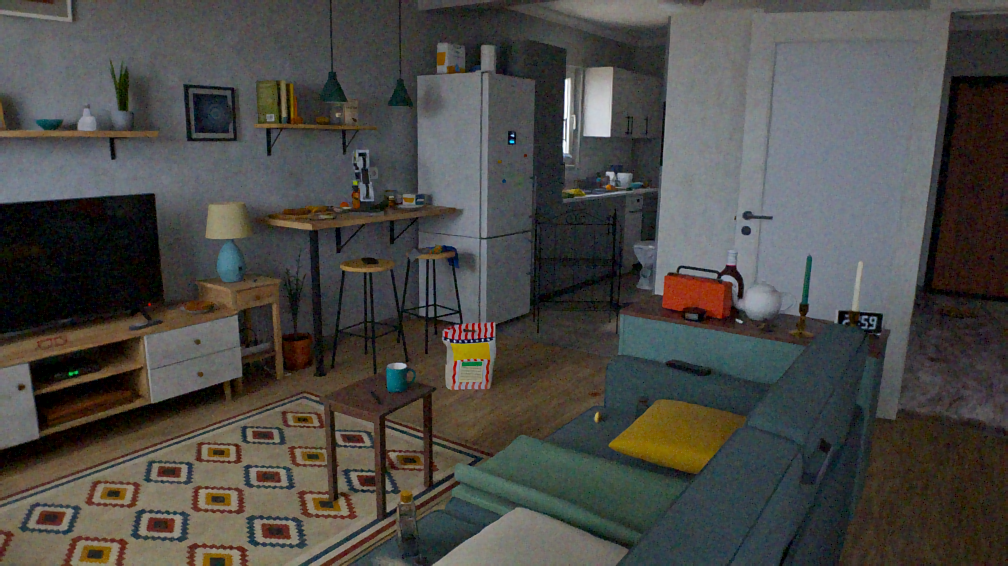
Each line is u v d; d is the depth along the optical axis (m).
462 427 3.343
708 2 5.750
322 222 3.833
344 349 4.540
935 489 2.768
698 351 2.457
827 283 3.479
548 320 5.363
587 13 6.403
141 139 3.420
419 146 5.030
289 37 4.064
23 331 3.082
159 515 2.484
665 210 4.228
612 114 6.977
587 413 2.450
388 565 1.531
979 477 2.868
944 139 6.336
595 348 4.657
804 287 2.264
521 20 6.003
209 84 3.684
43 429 2.829
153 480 2.740
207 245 3.812
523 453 2.019
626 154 8.118
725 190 3.992
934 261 6.557
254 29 3.862
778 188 3.476
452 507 1.829
